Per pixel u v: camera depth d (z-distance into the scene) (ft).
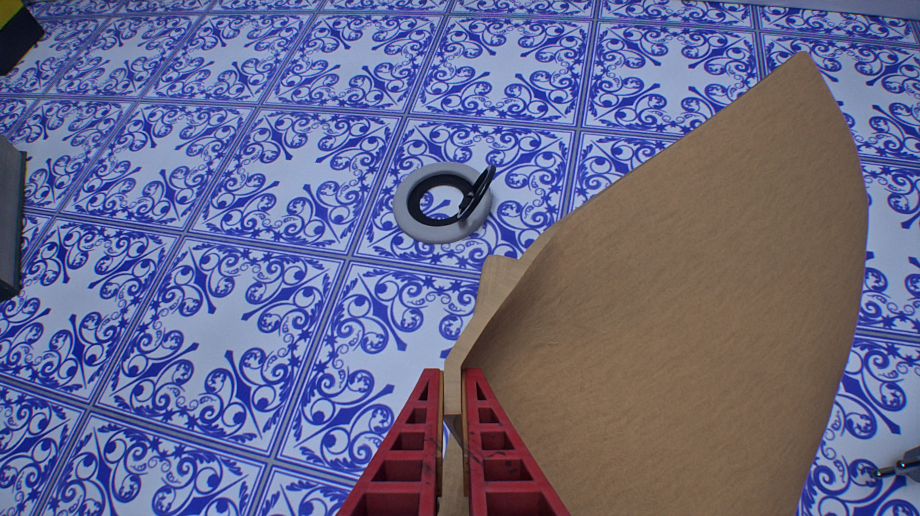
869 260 0.883
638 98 1.150
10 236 1.146
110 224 1.156
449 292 0.957
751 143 0.593
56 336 1.015
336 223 1.072
